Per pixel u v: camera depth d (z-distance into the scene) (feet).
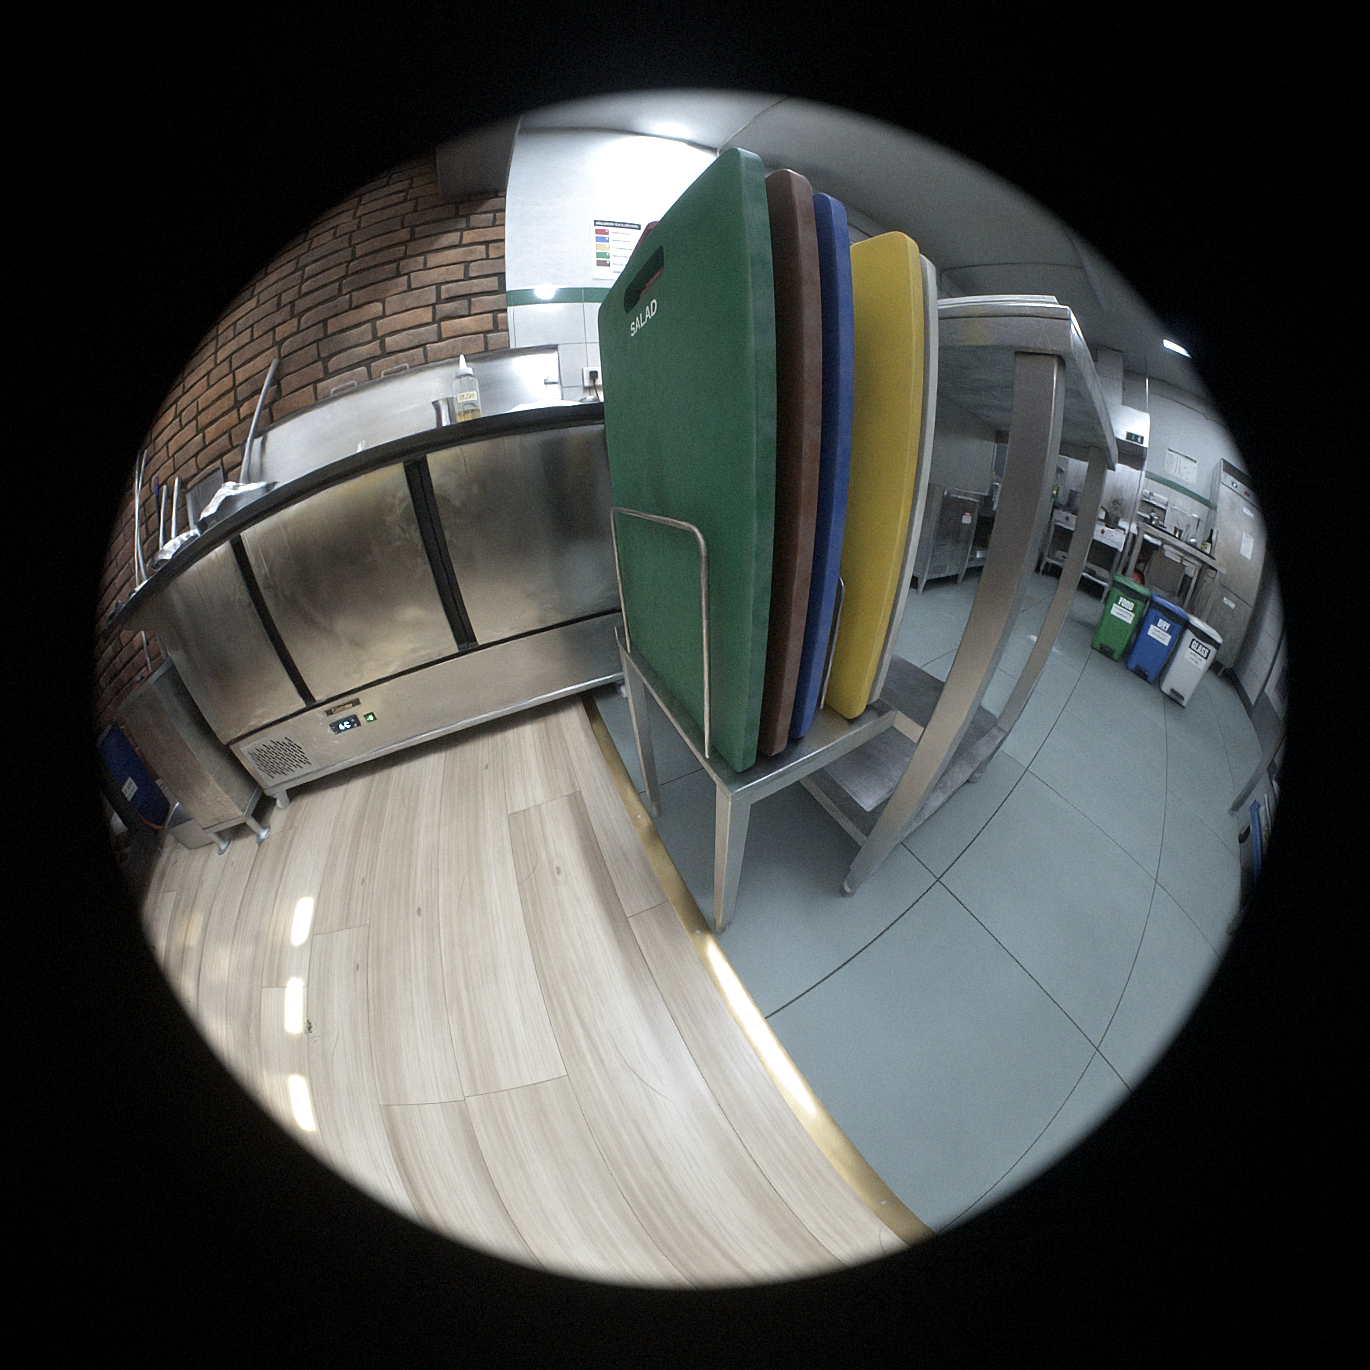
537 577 2.717
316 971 1.203
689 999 1.502
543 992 1.497
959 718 1.003
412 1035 1.111
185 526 1.518
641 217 2.422
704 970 1.639
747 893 2.029
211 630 1.303
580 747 3.212
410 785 2.773
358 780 2.775
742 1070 1.162
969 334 0.472
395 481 1.792
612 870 2.197
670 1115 0.975
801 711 1.016
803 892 1.996
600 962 1.676
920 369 0.528
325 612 1.921
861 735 1.183
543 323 3.059
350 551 1.842
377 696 2.520
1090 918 1.268
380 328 2.070
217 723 1.561
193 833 1.418
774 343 0.411
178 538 0.956
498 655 2.953
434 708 2.869
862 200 2.422
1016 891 1.662
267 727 1.992
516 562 2.569
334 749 2.470
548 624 2.978
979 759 1.939
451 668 2.784
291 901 1.559
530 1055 1.184
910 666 2.924
